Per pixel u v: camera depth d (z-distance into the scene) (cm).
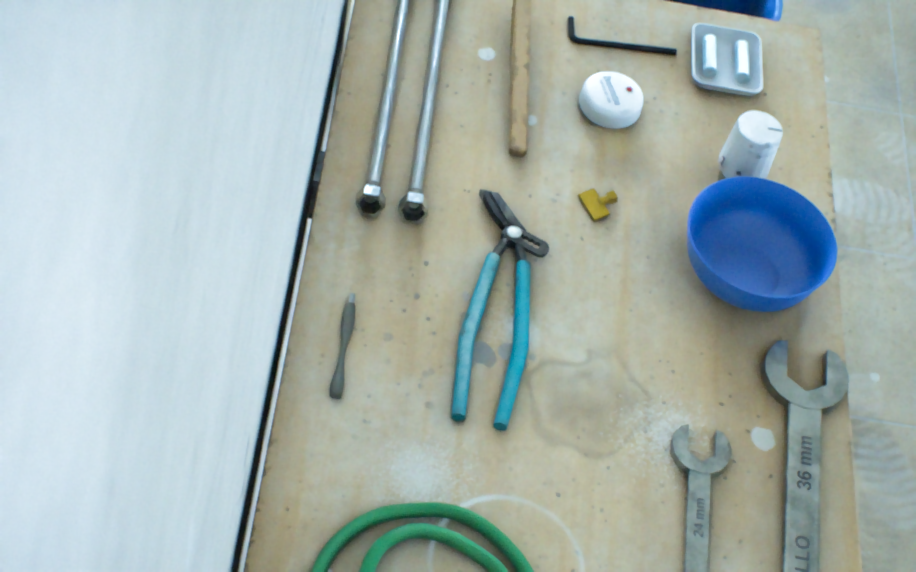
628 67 159.1
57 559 39.2
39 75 28.5
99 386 41.4
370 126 148.7
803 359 139.9
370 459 126.8
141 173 42.6
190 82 49.7
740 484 130.9
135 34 38.0
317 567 119.0
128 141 39.6
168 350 55.7
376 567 120.0
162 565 66.2
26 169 28.7
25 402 32.1
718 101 158.1
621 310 140.0
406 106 151.0
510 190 146.6
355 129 148.1
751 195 145.3
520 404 132.3
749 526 128.5
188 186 53.6
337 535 120.9
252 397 111.7
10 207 27.9
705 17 165.5
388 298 136.8
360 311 135.5
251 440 119.7
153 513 59.5
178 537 71.6
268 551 120.5
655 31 163.0
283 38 85.6
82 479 41.1
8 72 26.2
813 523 128.5
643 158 151.7
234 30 60.1
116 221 39.8
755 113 146.4
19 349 30.6
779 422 135.3
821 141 157.0
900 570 219.4
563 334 137.4
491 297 138.6
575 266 142.3
